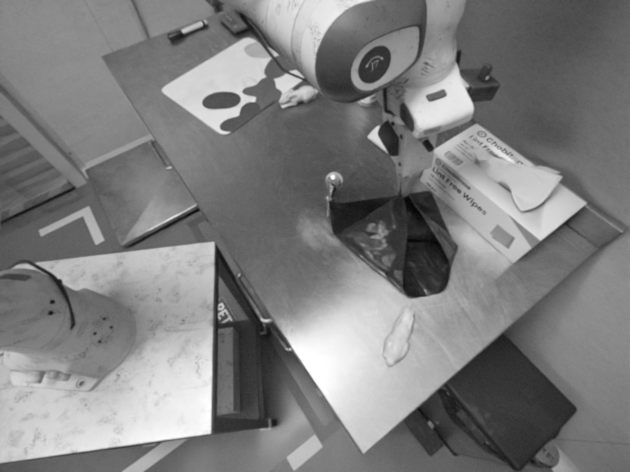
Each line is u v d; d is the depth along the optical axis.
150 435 0.555
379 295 0.598
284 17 0.307
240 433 1.262
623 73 0.500
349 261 0.632
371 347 0.554
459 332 0.563
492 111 0.710
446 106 0.347
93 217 1.761
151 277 0.695
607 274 0.687
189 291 0.678
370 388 0.524
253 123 0.822
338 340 0.561
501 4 0.589
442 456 1.212
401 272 0.566
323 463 1.210
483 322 0.570
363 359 0.545
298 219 0.681
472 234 0.655
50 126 1.641
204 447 1.242
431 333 0.563
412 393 0.519
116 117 1.797
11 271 0.453
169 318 0.652
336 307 0.589
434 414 1.145
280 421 1.278
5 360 0.554
